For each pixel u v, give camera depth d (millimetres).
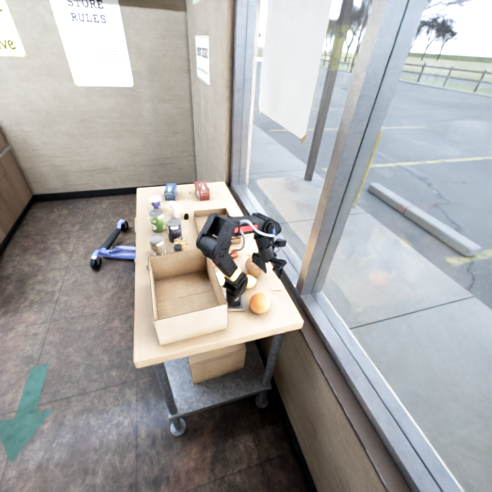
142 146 3173
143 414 1474
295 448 1368
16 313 1948
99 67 2605
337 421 920
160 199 1519
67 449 1332
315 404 1070
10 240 2609
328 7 804
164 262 1059
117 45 2543
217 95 1866
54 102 2673
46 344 1770
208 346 901
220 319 898
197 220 1487
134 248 2362
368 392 856
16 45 2347
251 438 1412
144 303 1017
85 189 3291
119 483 1242
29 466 1273
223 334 928
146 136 3118
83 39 2448
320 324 1056
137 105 2897
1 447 1325
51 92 2618
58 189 3198
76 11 2325
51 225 2845
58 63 2501
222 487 1250
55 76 2552
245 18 1423
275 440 1410
